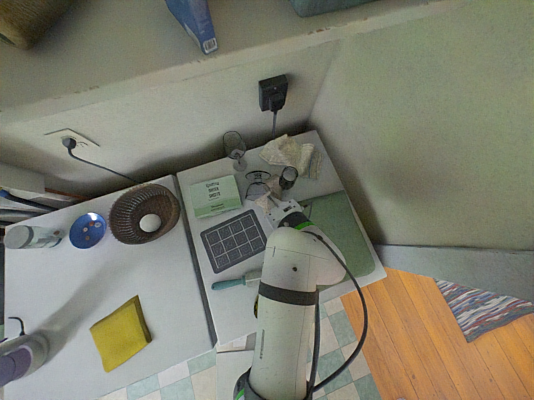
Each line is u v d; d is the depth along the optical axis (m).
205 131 0.796
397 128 0.505
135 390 1.323
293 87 0.729
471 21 0.307
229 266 0.701
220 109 0.705
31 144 0.569
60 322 0.647
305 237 0.339
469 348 1.421
